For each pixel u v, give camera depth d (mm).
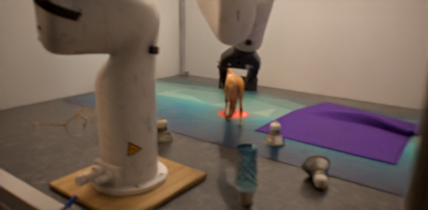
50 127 878
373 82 1164
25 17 1030
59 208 529
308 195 574
